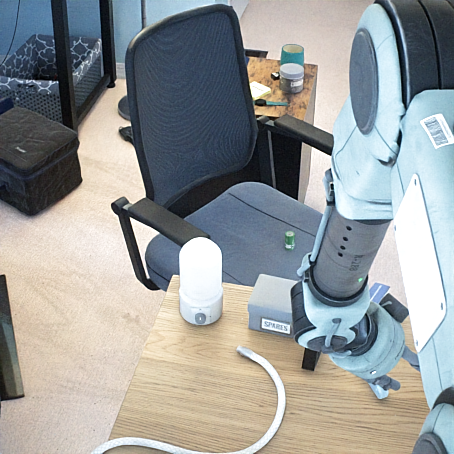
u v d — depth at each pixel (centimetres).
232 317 159.4
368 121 51.4
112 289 275.2
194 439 135.4
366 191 64.6
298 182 267.8
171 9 368.4
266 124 234.5
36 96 345.9
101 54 391.3
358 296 89.1
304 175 288.6
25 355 249.7
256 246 221.2
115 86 390.0
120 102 371.3
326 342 95.2
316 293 89.5
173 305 161.8
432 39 47.4
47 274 280.6
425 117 46.0
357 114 53.9
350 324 93.9
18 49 365.5
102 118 365.4
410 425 137.7
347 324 93.8
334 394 143.7
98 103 376.6
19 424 227.4
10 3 382.6
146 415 139.4
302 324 96.4
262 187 240.1
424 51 47.2
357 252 79.2
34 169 296.1
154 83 202.6
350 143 63.8
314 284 89.5
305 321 96.1
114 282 278.1
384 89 48.7
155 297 272.5
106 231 300.2
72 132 309.1
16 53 363.3
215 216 231.3
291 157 262.4
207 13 206.6
